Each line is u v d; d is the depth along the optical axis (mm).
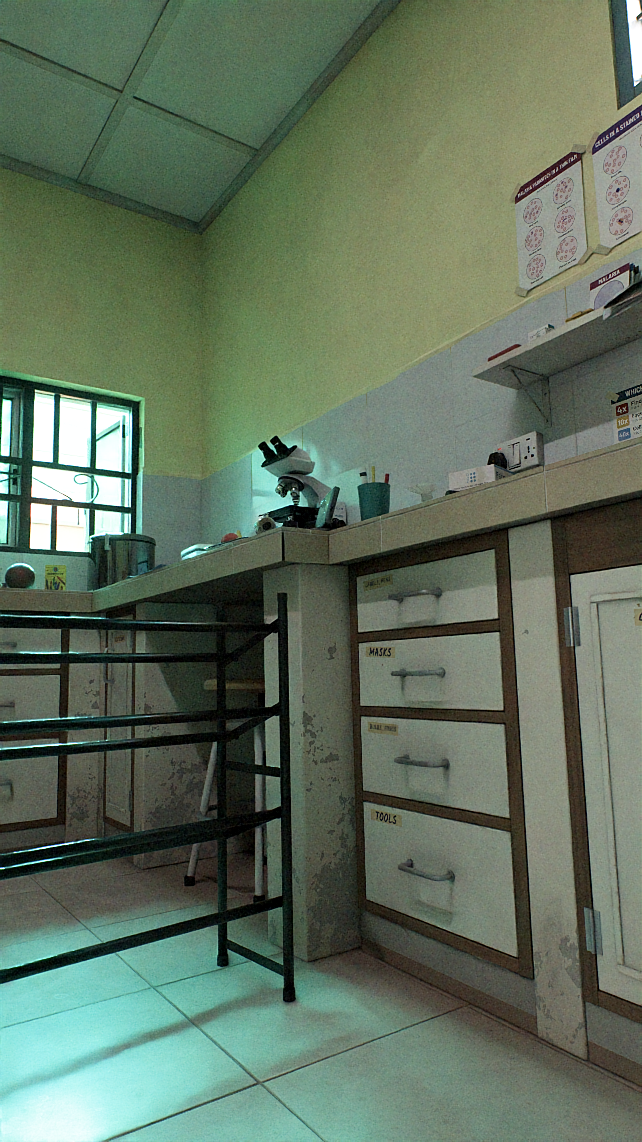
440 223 2252
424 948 1369
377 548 1466
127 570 3012
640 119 1692
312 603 1581
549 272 1886
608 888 1058
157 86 2865
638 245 1671
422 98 2354
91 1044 1161
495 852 1236
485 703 1273
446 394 2171
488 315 2063
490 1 2126
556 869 1133
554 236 1878
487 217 2088
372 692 1533
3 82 2828
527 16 2004
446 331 2203
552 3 1934
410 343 2337
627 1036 1026
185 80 2839
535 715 1183
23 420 3215
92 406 3401
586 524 1124
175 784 2300
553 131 1908
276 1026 1206
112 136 3123
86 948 1125
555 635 1160
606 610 1086
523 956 1176
